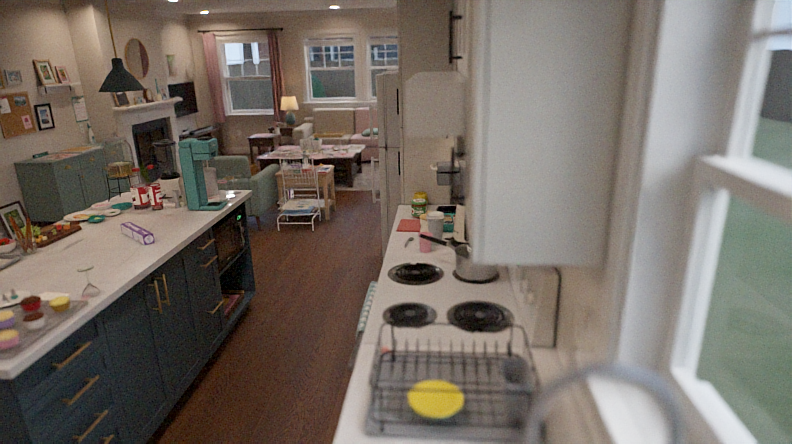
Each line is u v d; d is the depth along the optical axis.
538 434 1.265
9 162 5.511
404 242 2.579
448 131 1.447
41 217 5.740
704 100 0.903
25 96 5.705
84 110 6.662
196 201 3.193
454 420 1.321
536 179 1.074
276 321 3.686
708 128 0.917
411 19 2.867
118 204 3.353
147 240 2.646
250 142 8.362
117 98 6.713
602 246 1.109
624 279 1.046
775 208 0.706
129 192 3.704
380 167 3.616
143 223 2.994
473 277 2.101
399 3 2.847
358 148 7.729
